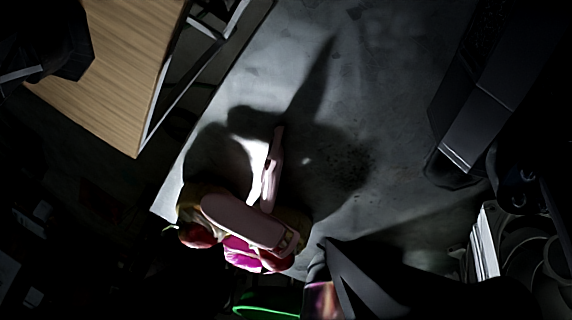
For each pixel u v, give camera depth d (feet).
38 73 1.015
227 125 0.767
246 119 0.739
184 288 0.200
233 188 0.992
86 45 1.147
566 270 0.412
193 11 3.364
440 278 0.191
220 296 4.744
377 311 0.196
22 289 9.496
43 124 6.051
